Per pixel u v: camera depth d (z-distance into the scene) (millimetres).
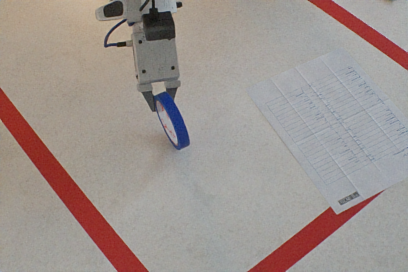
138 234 977
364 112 1084
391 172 1005
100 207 1013
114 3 984
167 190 1022
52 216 1009
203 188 1019
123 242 970
